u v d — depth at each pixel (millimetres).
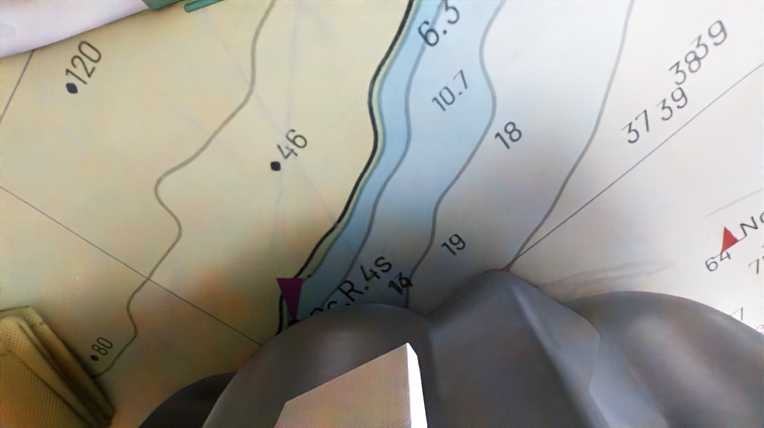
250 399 83
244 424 76
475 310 91
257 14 98
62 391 144
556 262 133
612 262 133
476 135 113
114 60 103
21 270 134
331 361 84
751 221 125
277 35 101
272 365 90
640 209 124
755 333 89
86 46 101
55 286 137
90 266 133
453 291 138
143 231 127
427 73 105
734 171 118
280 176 118
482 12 98
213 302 140
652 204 123
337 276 135
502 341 78
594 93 107
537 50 102
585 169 117
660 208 123
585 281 136
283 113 110
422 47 102
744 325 92
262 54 103
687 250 131
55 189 120
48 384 142
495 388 71
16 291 138
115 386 160
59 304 140
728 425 65
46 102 108
